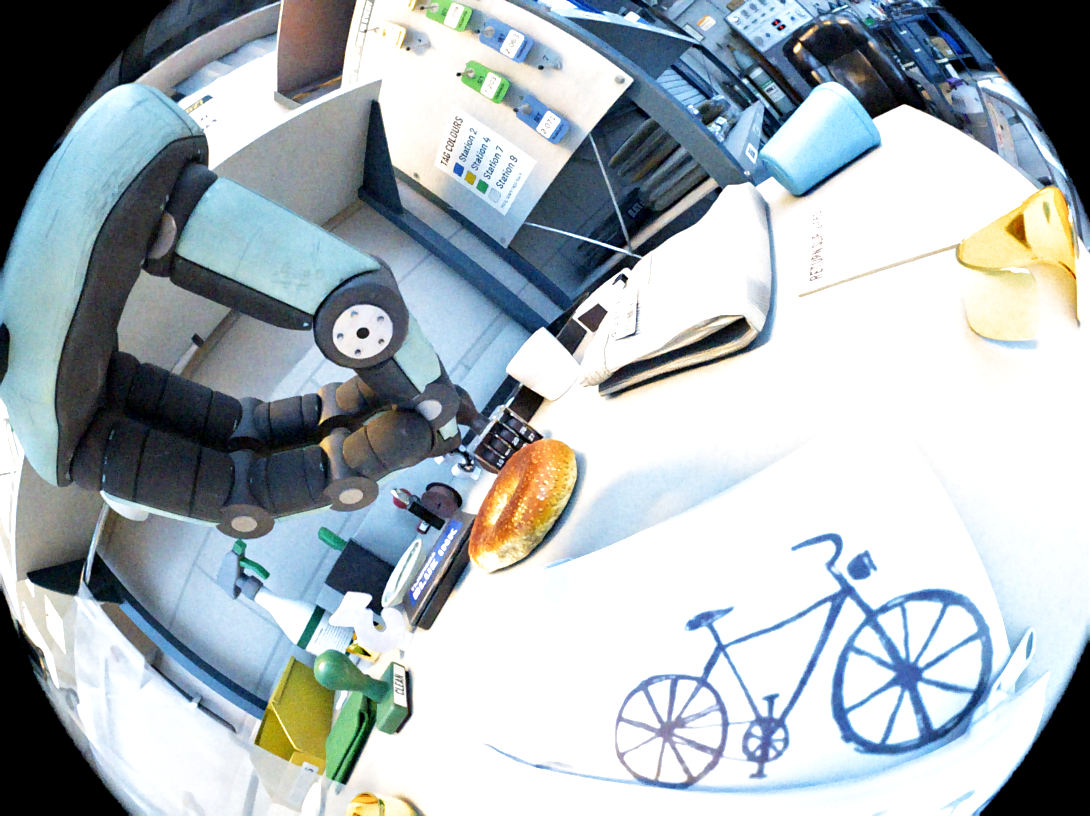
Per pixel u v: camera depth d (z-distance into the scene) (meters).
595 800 0.054
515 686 0.114
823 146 0.147
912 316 0.077
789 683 0.052
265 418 0.101
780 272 0.168
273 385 0.468
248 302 0.057
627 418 0.218
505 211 0.577
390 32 0.260
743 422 0.131
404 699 0.183
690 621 0.084
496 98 0.354
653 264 0.280
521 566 0.203
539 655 0.118
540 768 0.080
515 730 0.098
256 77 0.394
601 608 0.112
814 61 0.603
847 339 0.103
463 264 0.611
